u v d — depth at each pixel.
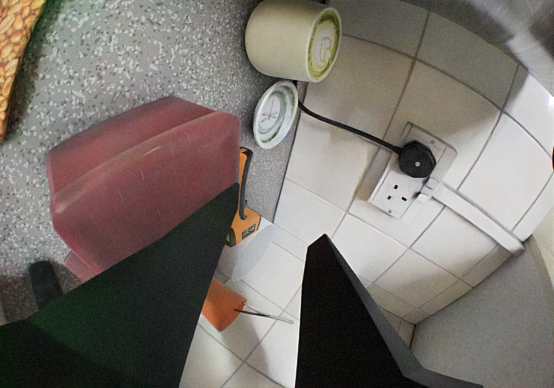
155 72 0.118
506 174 0.189
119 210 0.077
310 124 0.358
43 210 0.082
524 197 0.174
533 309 0.106
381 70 0.246
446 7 0.056
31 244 0.075
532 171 0.152
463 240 0.277
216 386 0.282
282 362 0.345
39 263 0.081
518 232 0.196
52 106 0.065
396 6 0.178
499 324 0.164
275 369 0.331
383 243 0.387
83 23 0.053
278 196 0.487
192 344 0.338
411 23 0.182
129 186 0.076
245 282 0.481
